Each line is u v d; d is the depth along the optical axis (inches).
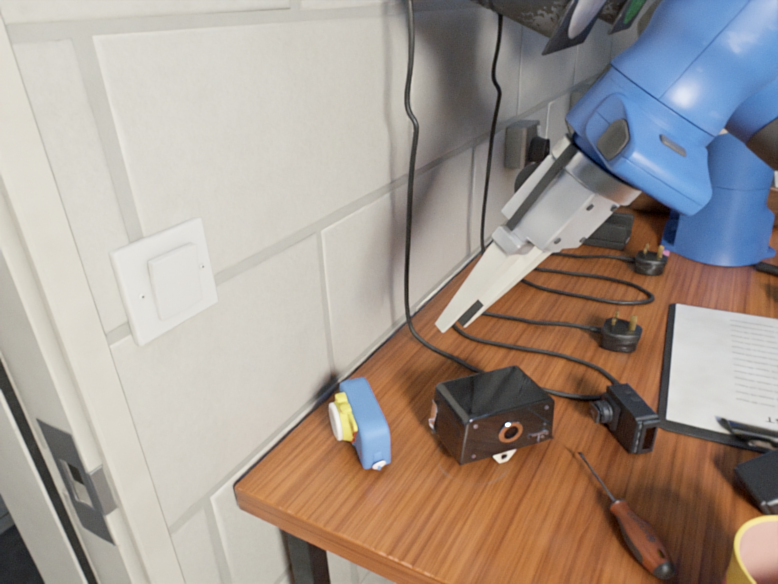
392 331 34.20
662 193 13.63
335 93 24.53
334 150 25.31
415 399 27.88
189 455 21.34
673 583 18.75
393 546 20.43
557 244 17.36
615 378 28.79
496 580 19.09
